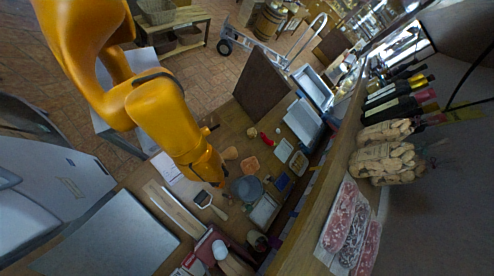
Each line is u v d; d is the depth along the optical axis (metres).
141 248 0.373
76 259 0.289
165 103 0.146
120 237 0.354
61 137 0.815
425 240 0.219
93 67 0.153
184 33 1.639
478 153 0.248
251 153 0.733
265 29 2.241
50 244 0.313
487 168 0.226
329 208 0.262
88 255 0.301
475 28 0.336
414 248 0.224
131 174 0.474
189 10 1.338
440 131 0.342
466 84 0.379
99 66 0.493
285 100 0.968
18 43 0.942
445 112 0.364
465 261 0.177
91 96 0.137
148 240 0.390
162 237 0.412
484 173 0.224
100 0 0.117
